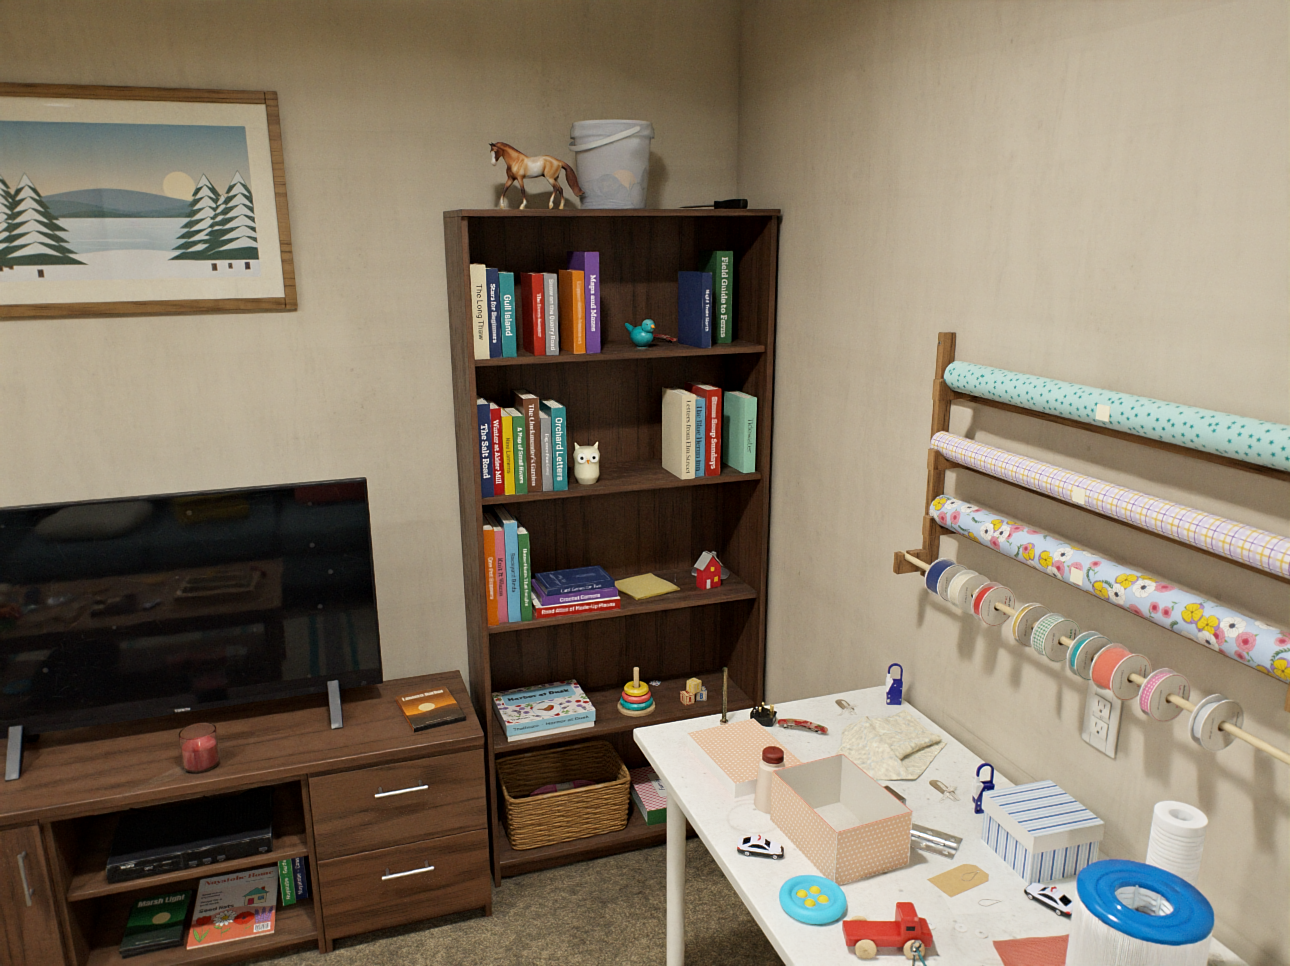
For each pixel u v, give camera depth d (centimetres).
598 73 252.7
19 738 227.6
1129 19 142.6
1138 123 142.8
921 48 189.0
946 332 186.4
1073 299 157.9
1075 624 156.9
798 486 253.8
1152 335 143.9
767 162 253.6
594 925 255.0
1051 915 146.1
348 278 245.7
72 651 228.8
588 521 281.0
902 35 194.3
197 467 245.4
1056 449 164.6
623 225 262.7
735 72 264.2
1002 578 180.7
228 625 238.9
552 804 271.4
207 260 233.5
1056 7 155.6
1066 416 151.1
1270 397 127.1
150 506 226.3
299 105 232.5
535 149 252.4
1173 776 147.6
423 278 251.5
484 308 231.8
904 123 196.4
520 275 257.2
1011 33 165.6
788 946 140.2
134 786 220.0
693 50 259.1
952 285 186.7
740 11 260.3
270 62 228.3
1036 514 170.6
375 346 251.9
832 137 222.6
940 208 188.0
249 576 237.5
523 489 246.2
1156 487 145.7
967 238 181.3
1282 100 122.0
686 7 255.7
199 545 232.0
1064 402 149.7
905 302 201.6
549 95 250.2
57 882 219.7
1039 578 171.3
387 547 266.1
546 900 264.6
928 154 190.0
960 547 191.7
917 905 148.5
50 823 216.0
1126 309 147.9
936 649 202.5
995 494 180.4
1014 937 141.7
